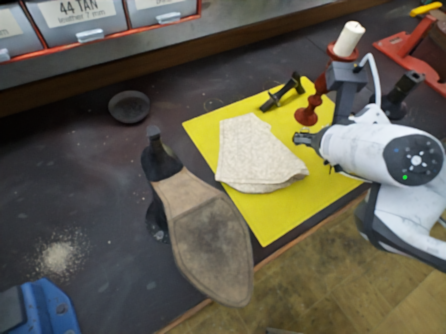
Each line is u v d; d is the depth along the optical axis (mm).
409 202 361
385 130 336
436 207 355
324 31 1032
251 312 1239
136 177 608
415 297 1340
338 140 423
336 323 1245
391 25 1104
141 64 766
